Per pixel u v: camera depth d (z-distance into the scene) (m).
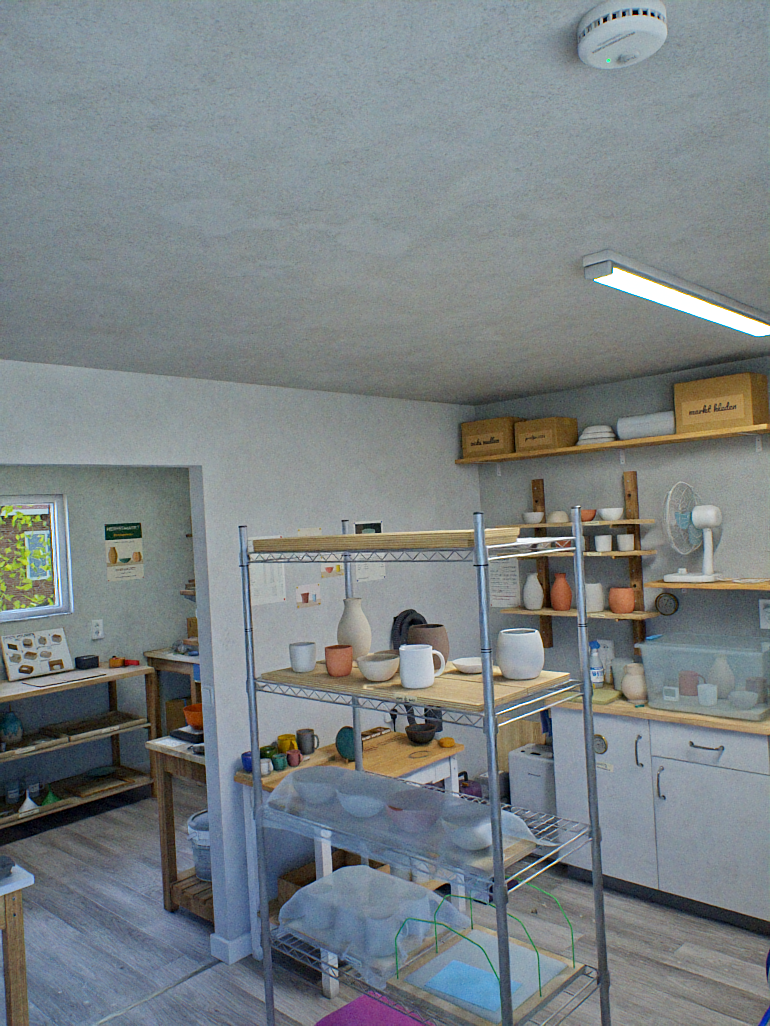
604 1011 2.136
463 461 4.519
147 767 6.103
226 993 3.159
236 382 3.535
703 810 3.447
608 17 1.014
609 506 4.196
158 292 2.135
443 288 2.252
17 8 0.960
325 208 1.627
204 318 2.426
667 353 3.435
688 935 3.387
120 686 5.991
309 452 3.821
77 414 3.007
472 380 3.844
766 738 3.260
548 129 1.343
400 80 1.166
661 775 3.570
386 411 4.216
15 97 1.153
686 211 1.761
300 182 1.496
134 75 1.115
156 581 6.243
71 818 5.217
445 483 4.538
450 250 1.931
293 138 1.324
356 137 1.333
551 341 3.051
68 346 2.684
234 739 3.445
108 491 5.992
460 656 4.566
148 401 3.222
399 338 2.850
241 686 3.483
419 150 1.393
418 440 4.388
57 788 5.430
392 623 4.178
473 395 4.337
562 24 1.054
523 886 3.914
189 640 3.602
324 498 3.877
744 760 3.322
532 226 1.799
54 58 1.064
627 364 3.649
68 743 5.098
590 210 1.722
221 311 2.358
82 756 5.760
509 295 2.365
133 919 3.807
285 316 2.457
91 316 2.332
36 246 1.747
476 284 2.231
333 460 3.930
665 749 3.553
